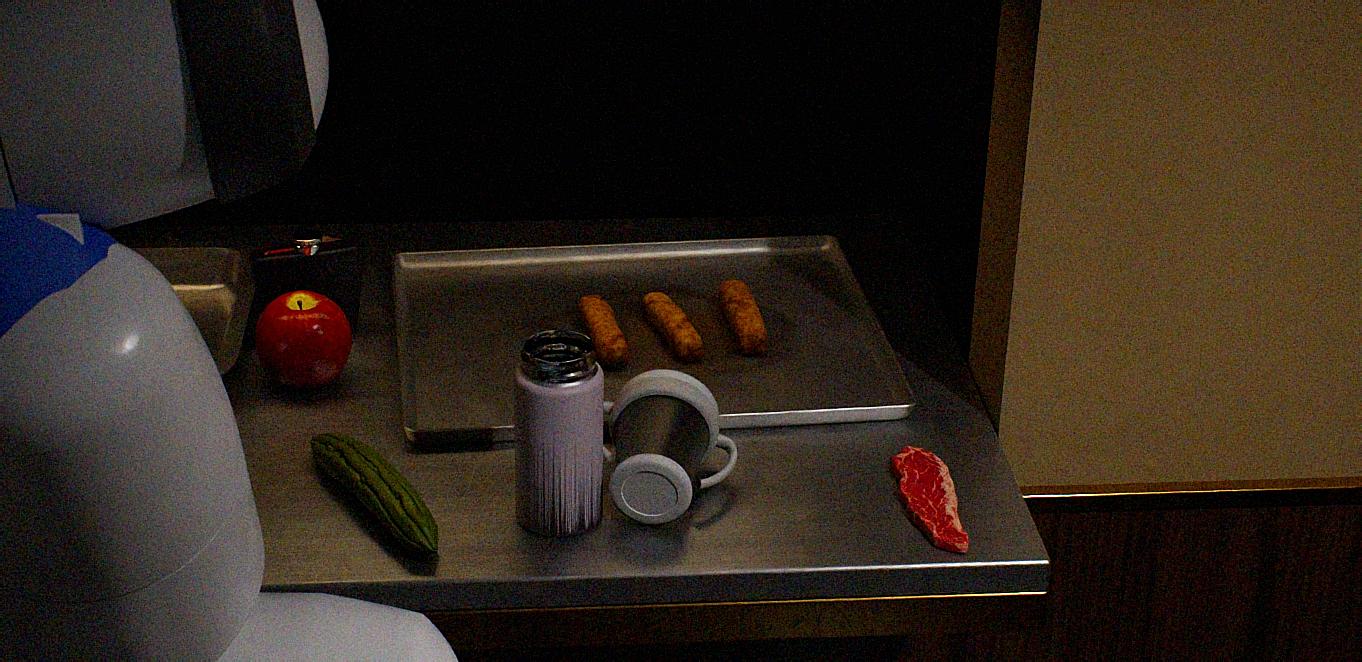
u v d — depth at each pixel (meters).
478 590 1.629
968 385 1.898
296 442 1.792
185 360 0.769
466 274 2.059
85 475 0.751
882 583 1.657
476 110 5.022
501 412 1.834
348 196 4.594
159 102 0.746
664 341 1.950
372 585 1.620
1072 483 1.870
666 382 1.719
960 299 3.759
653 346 1.941
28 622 0.816
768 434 1.818
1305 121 1.737
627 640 1.660
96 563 0.782
